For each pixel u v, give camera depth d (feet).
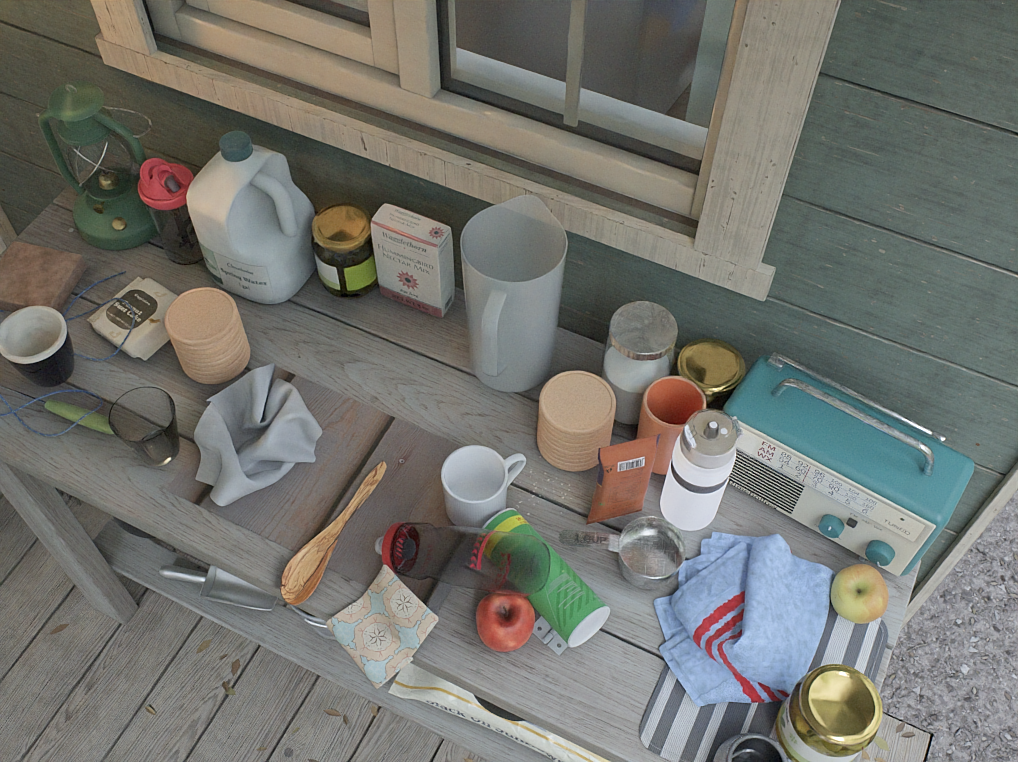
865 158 3.763
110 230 5.409
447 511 4.561
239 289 5.245
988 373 4.271
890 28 3.347
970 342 4.190
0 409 4.960
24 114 6.214
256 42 4.942
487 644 4.203
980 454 4.654
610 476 4.183
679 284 4.720
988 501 4.825
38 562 7.618
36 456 4.817
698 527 4.555
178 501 4.684
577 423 4.509
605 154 4.497
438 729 6.283
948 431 4.637
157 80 5.257
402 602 4.275
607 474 4.169
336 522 4.577
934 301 4.116
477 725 6.294
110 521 7.064
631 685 4.209
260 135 5.309
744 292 4.484
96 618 7.379
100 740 6.911
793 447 4.207
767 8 3.428
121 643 7.277
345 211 5.095
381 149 4.869
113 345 5.164
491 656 4.280
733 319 4.731
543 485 4.714
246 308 5.281
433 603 4.403
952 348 4.259
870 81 3.522
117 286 5.367
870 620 4.210
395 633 4.302
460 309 5.267
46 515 6.021
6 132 6.477
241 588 6.779
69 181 5.470
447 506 4.505
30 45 5.638
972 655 7.178
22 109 6.182
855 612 4.185
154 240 5.538
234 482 4.543
